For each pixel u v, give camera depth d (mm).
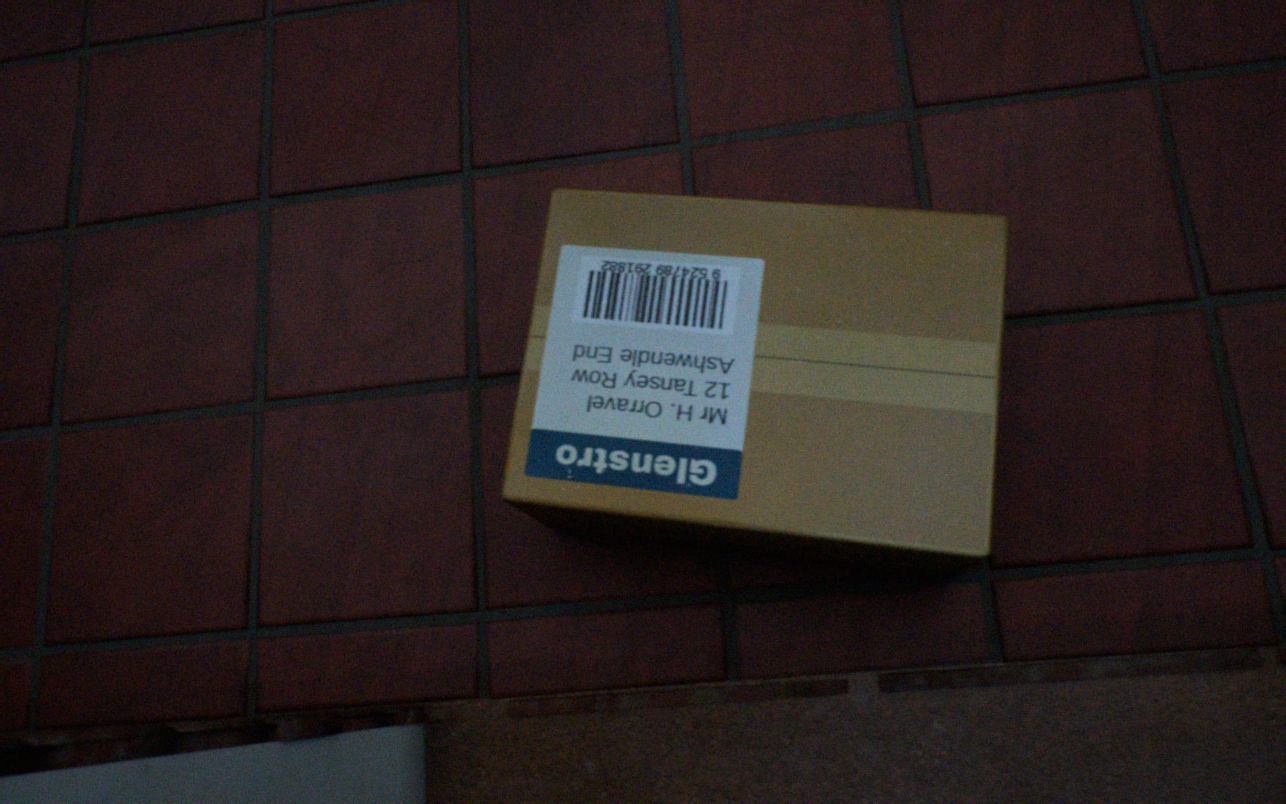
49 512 754
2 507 760
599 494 580
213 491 736
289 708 689
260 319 767
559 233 624
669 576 674
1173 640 619
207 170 804
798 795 630
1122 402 657
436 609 691
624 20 782
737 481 570
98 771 361
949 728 627
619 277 611
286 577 712
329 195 784
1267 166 681
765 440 574
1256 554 626
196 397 758
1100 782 608
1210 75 704
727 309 596
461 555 698
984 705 627
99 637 722
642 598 674
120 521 741
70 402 772
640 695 657
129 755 379
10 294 804
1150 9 721
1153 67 711
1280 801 592
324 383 744
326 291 763
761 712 645
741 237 605
